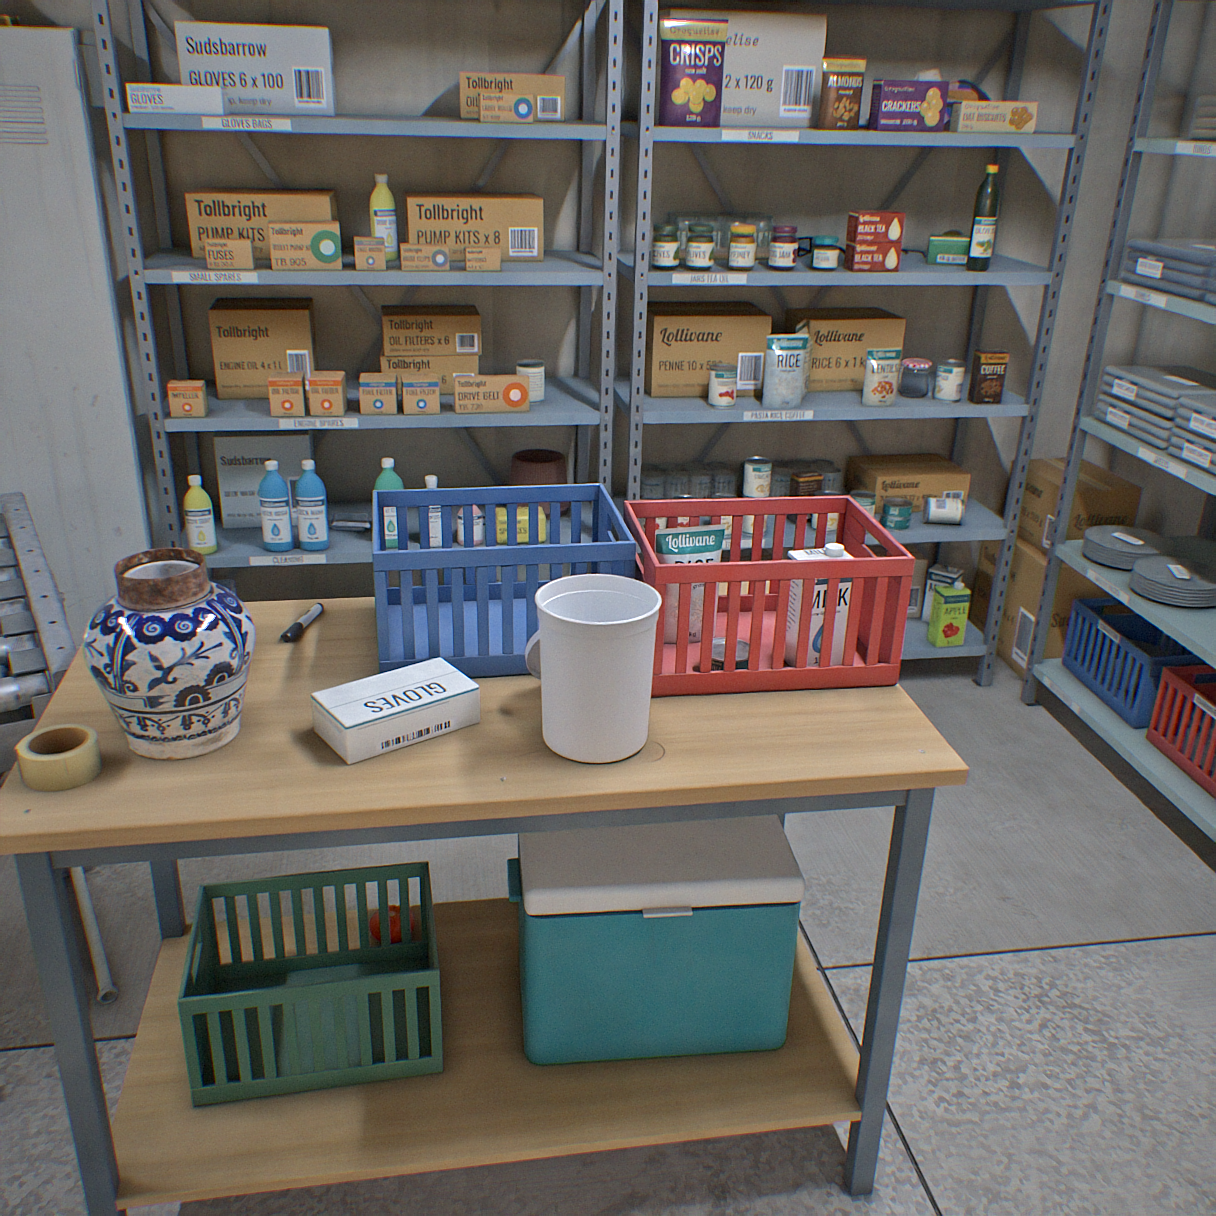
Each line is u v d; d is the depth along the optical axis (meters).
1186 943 2.652
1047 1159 2.104
